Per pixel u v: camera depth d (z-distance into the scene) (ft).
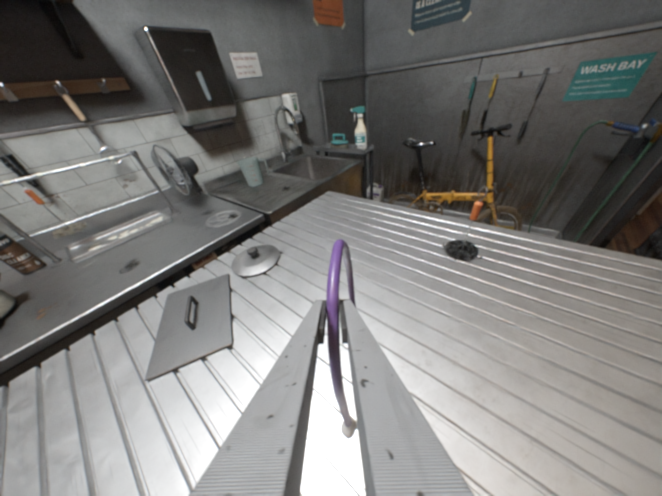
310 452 1.111
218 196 4.083
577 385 1.206
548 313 1.551
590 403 1.141
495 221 5.586
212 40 3.315
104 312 2.113
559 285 1.723
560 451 1.019
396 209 2.974
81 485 1.121
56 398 1.483
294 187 4.040
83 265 2.648
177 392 1.418
